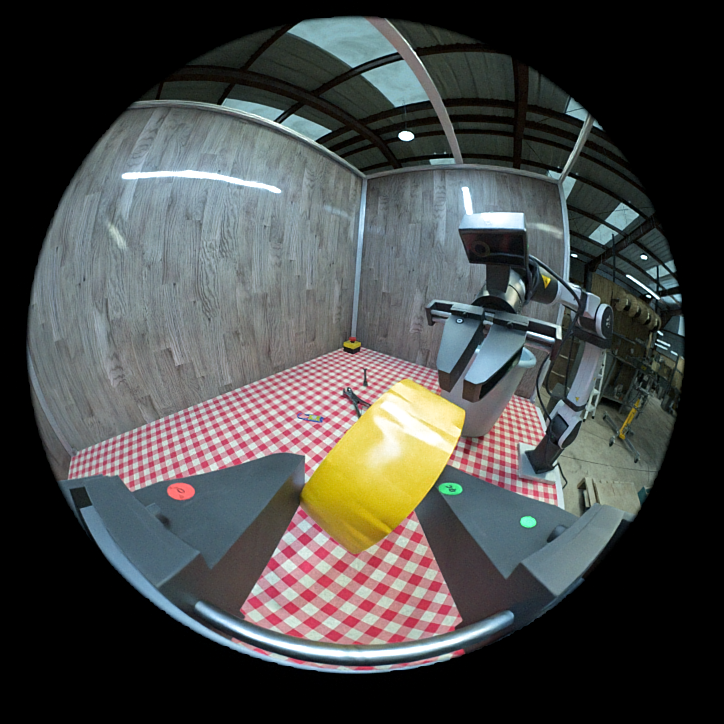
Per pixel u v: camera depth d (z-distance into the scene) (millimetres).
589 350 175
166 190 192
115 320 192
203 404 462
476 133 1641
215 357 493
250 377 624
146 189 138
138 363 271
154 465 197
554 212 321
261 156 360
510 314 127
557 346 93
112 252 133
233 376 562
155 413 320
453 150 405
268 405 529
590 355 171
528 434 395
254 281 546
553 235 368
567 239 320
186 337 398
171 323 349
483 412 385
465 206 570
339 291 916
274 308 644
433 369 867
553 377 1751
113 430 172
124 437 198
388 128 2380
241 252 473
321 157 537
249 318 570
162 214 221
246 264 502
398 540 193
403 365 894
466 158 2754
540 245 425
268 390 605
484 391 118
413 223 737
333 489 56
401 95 1186
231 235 424
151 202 174
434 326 817
